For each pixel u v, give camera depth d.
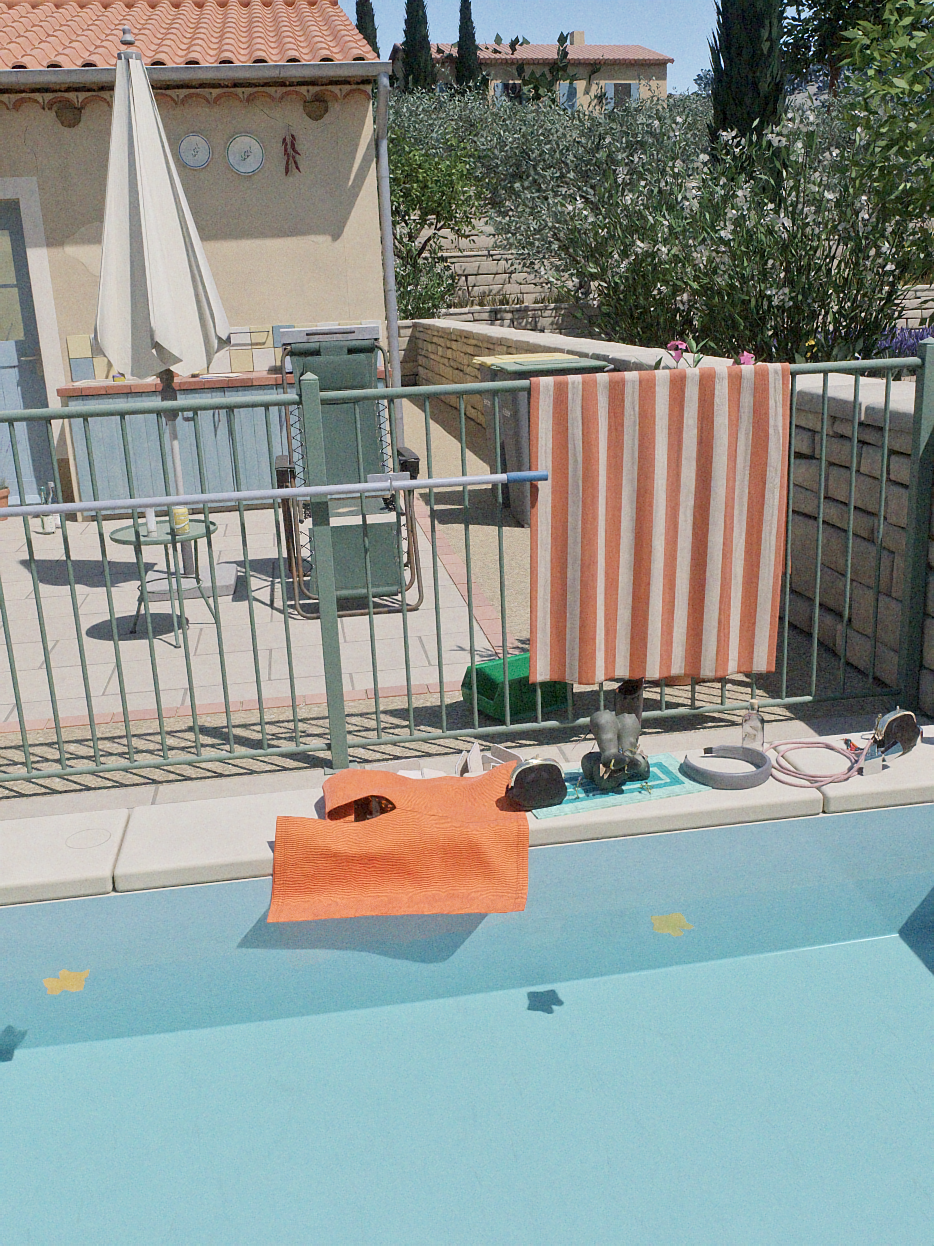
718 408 3.338
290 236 7.954
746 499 3.446
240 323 8.062
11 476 8.329
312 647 4.715
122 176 5.149
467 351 12.463
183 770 3.545
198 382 7.526
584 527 3.352
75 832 1.961
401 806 1.907
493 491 7.707
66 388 7.418
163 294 5.134
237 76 7.300
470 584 3.402
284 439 7.722
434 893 1.870
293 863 1.853
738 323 8.895
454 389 3.230
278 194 7.869
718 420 3.344
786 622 3.582
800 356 7.172
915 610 3.616
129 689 4.310
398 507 3.307
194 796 3.349
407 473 3.279
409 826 1.885
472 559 6.120
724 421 3.345
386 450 7.840
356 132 7.834
